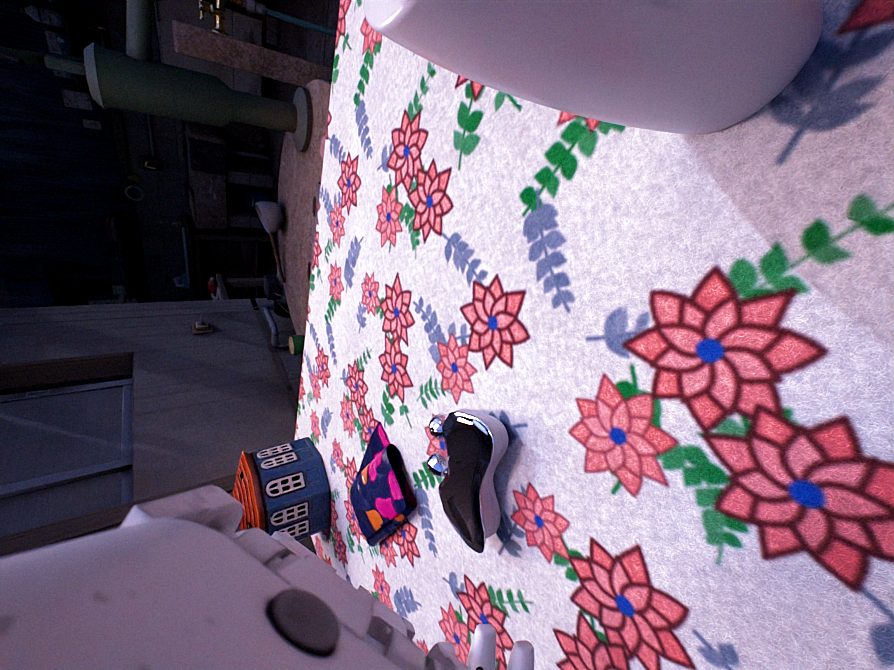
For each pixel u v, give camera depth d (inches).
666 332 6.74
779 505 5.66
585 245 7.86
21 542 38.22
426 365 13.40
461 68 3.62
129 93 35.80
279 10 127.60
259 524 22.03
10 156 127.36
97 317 70.42
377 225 15.37
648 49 3.61
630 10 3.16
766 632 5.95
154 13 122.71
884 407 4.71
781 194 5.30
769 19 3.85
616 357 7.56
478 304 10.80
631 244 7.08
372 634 1.98
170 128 145.13
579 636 9.03
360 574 21.40
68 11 117.16
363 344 17.74
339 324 20.06
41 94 123.56
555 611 9.58
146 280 169.55
